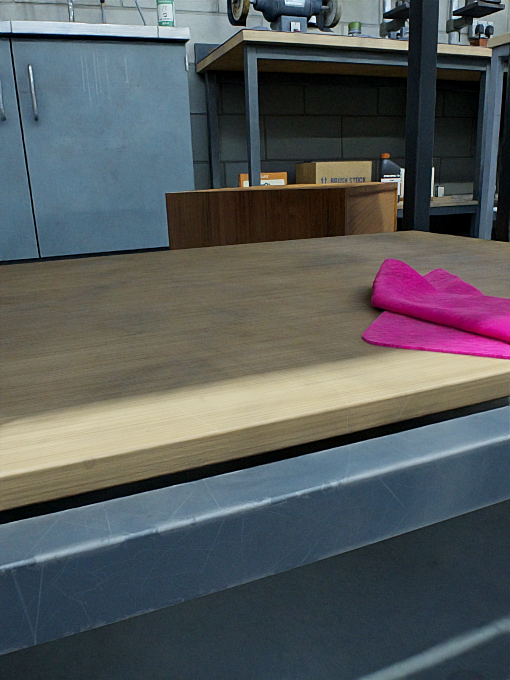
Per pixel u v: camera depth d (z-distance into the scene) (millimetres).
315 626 454
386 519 253
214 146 2546
